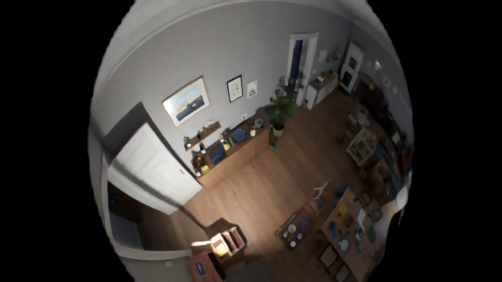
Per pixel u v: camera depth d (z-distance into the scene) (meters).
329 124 3.960
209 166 2.451
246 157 3.074
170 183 2.124
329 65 4.039
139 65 0.945
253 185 3.111
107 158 0.946
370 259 1.158
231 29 1.458
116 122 1.013
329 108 4.344
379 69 3.062
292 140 3.699
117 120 1.016
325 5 1.903
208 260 1.808
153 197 1.921
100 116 0.716
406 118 2.180
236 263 2.084
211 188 2.904
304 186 3.020
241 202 2.915
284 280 1.950
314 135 3.758
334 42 3.225
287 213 2.734
